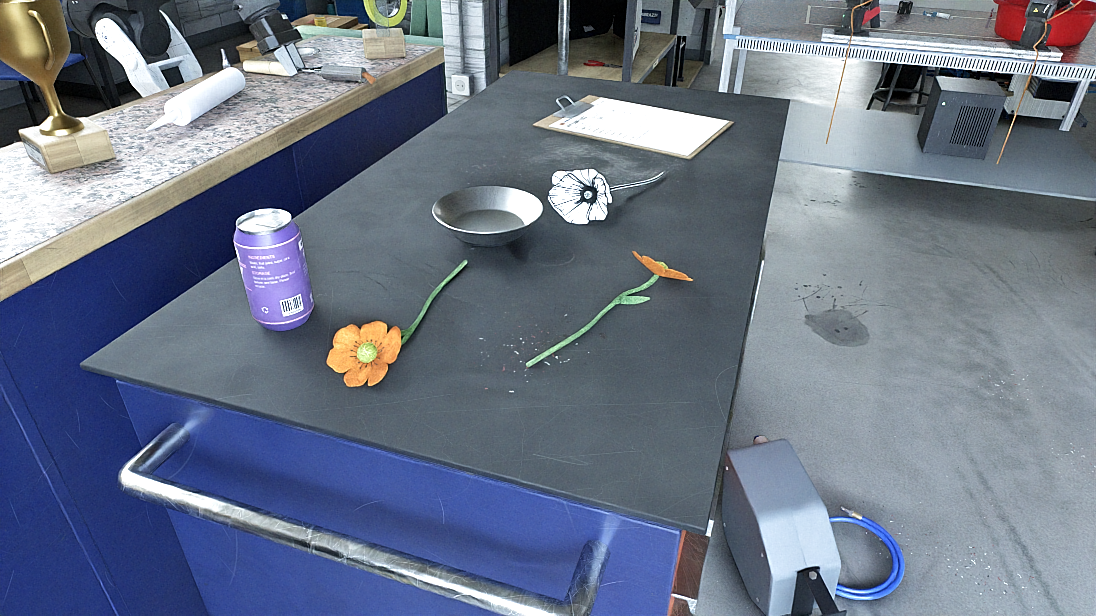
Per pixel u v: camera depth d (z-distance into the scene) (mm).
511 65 3355
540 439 654
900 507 1796
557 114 1409
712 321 820
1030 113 4141
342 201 1076
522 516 658
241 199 1282
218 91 1416
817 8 3427
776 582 1377
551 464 627
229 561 882
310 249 949
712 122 1393
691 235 1000
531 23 3425
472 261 929
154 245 1117
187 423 756
